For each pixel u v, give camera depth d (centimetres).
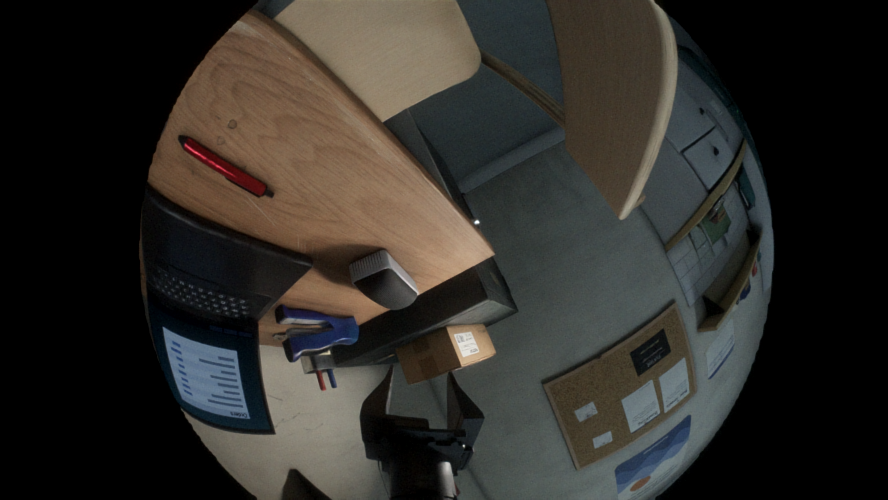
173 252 12.0
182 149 7.4
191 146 7.9
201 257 16.2
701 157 45.5
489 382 105.5
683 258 82.8
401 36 30.6
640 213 98.8
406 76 38.6
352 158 19.6
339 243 28.8
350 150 18.8
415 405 94.6
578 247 107.8
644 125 13.0
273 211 20.0
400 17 26.8
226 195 15.1
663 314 81.0
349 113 15.8
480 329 77.1
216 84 6.2
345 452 50.6
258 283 25.3
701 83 44.5
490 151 129.9
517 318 109.8
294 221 22.5
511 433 93.5
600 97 16.3
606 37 9.6
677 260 84.2
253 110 11.0
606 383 83.6
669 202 71.3
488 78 88.9
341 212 24.6
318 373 47.0
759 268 41.0
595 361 89.0
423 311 58.2
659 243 91.3
